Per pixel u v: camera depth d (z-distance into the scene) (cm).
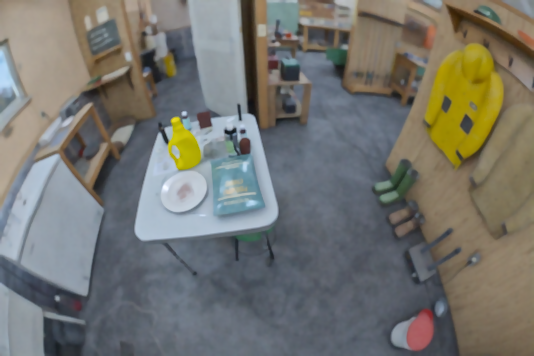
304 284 126.5
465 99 73.9
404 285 116.1
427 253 122.2
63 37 107.9
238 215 80.3
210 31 169.3
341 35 497.7
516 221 40.9
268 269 134.8
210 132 116.2
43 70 93.8
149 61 328.1
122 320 99.3
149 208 82.1
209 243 147.8
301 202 171.3
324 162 201.6
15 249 43.9
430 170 129.8
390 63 283.1
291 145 218.7
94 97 202.8
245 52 226.7
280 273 132.6
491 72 46.1
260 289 125.2
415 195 151.9
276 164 200.5
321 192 177.5
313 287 124.7
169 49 428.0
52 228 85.0
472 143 74.5
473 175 77.0
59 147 104.6
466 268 84.6
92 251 128.6
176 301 116.5
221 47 175.6
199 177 91.3
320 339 99.6
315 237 149.9
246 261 138.9
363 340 94.6
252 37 188.4
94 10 118.7
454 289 92.2
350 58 277.2
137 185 185.7
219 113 259.7
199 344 97.2
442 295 101.8
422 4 362.8
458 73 73.0
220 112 256.3
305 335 102.4
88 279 111.4
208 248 145.1
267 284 127.5
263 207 82.6
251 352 95.5
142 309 108.6
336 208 166.2
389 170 190.1
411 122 144.5
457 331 72.7
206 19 160.5
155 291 119.5
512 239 46.4
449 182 109.0
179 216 79.8
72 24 114.2
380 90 304.2
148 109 259.3
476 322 56.9
